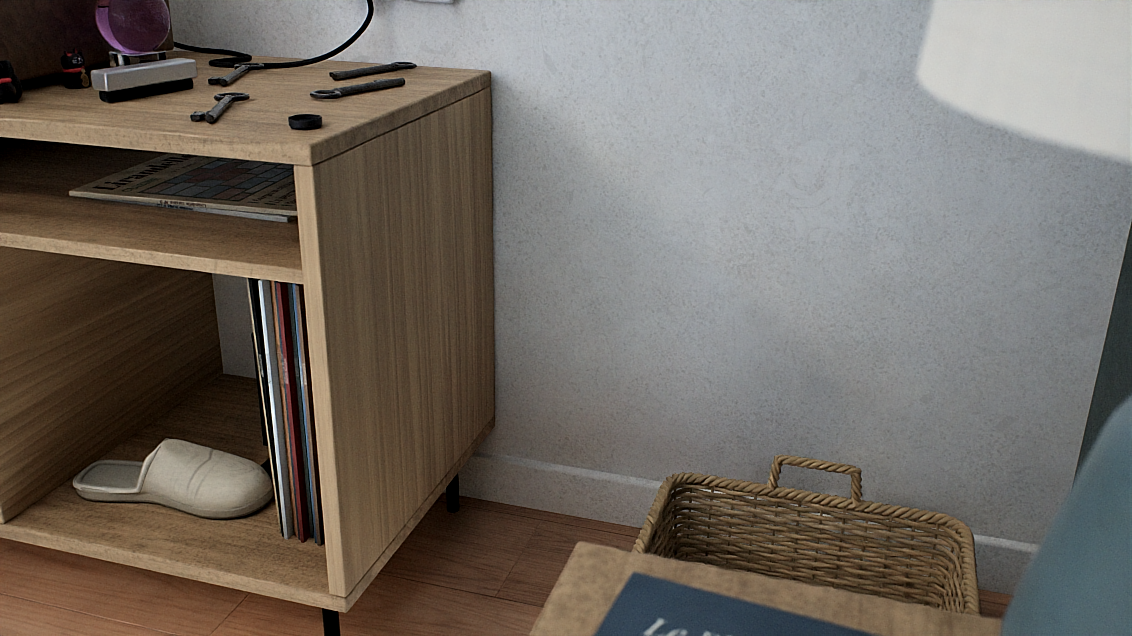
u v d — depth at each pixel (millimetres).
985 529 1348
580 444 1482
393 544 1209
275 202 1145
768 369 1358
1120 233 1175
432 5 1318
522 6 1285
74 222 1109
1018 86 212
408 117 1108
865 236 1260
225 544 1195
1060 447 1281
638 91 1279
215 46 1430
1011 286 1231
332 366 1015
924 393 1308
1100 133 193
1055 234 1196
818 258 1287
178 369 1506
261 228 1097
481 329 1402
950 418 1309
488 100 1323
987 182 1198
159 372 1465
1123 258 1183
